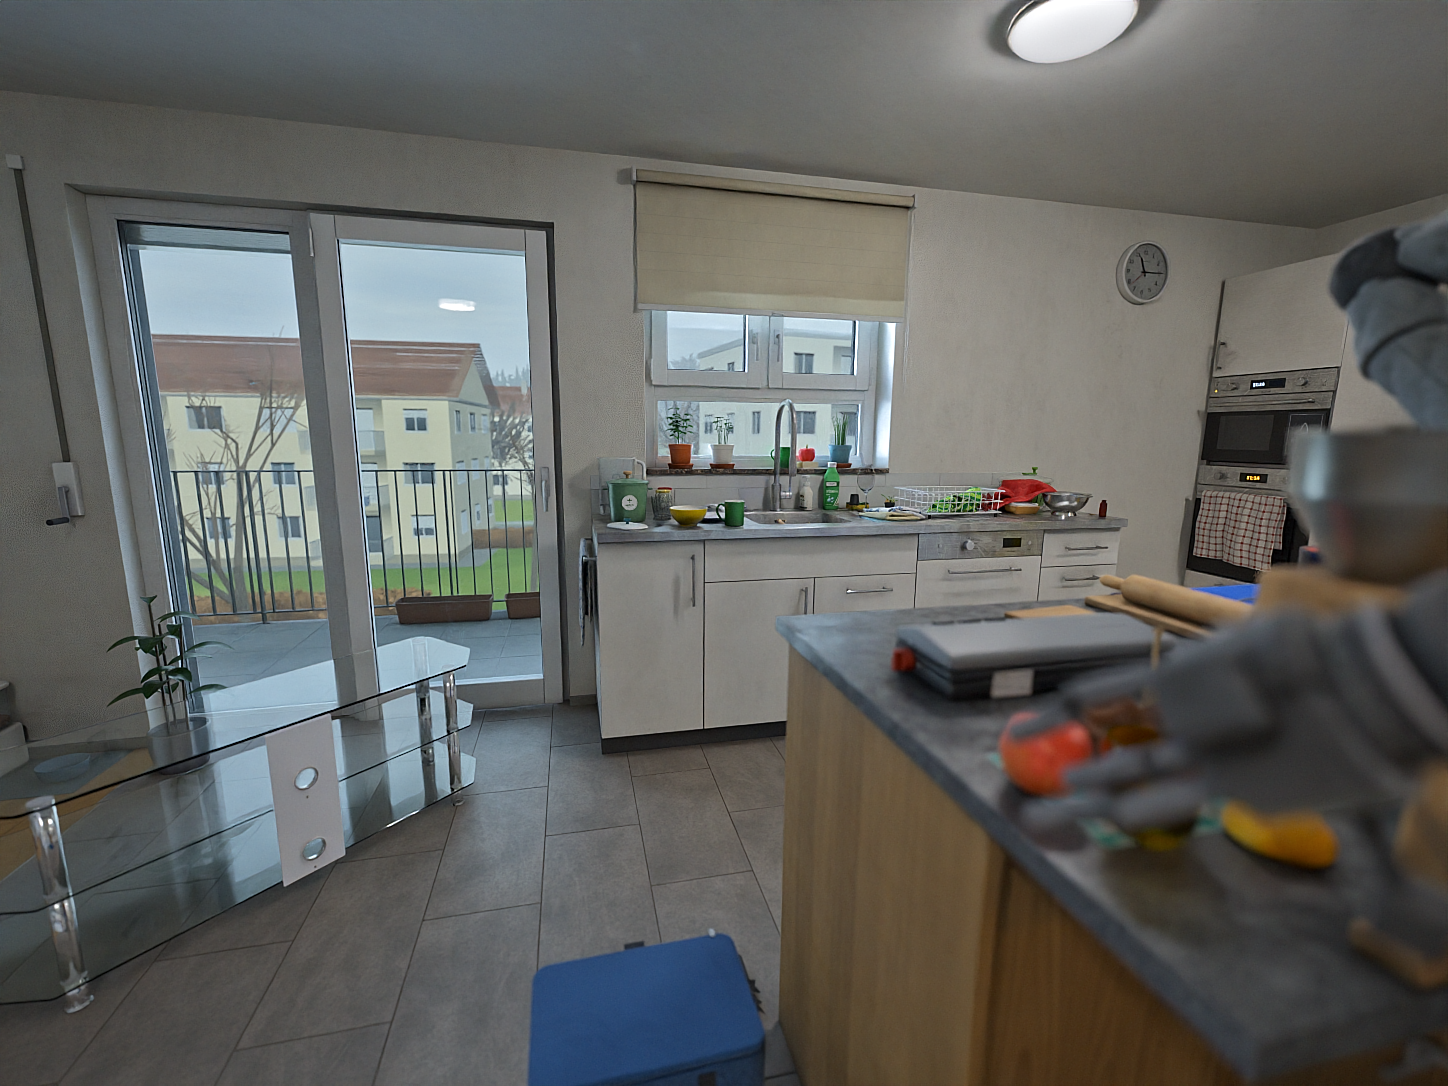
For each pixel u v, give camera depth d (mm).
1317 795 253
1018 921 710
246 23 1813
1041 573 2793
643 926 1660
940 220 3016
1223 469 3449
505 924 1663
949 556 2674
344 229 2481
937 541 2649
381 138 2454
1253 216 3319
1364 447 427
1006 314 3176
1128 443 3471
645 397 3011
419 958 1554
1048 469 3384
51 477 2399
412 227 2532
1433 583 249
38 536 2421
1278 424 3175
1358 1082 909
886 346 3145
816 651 1054
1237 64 1972
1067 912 725
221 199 2410
